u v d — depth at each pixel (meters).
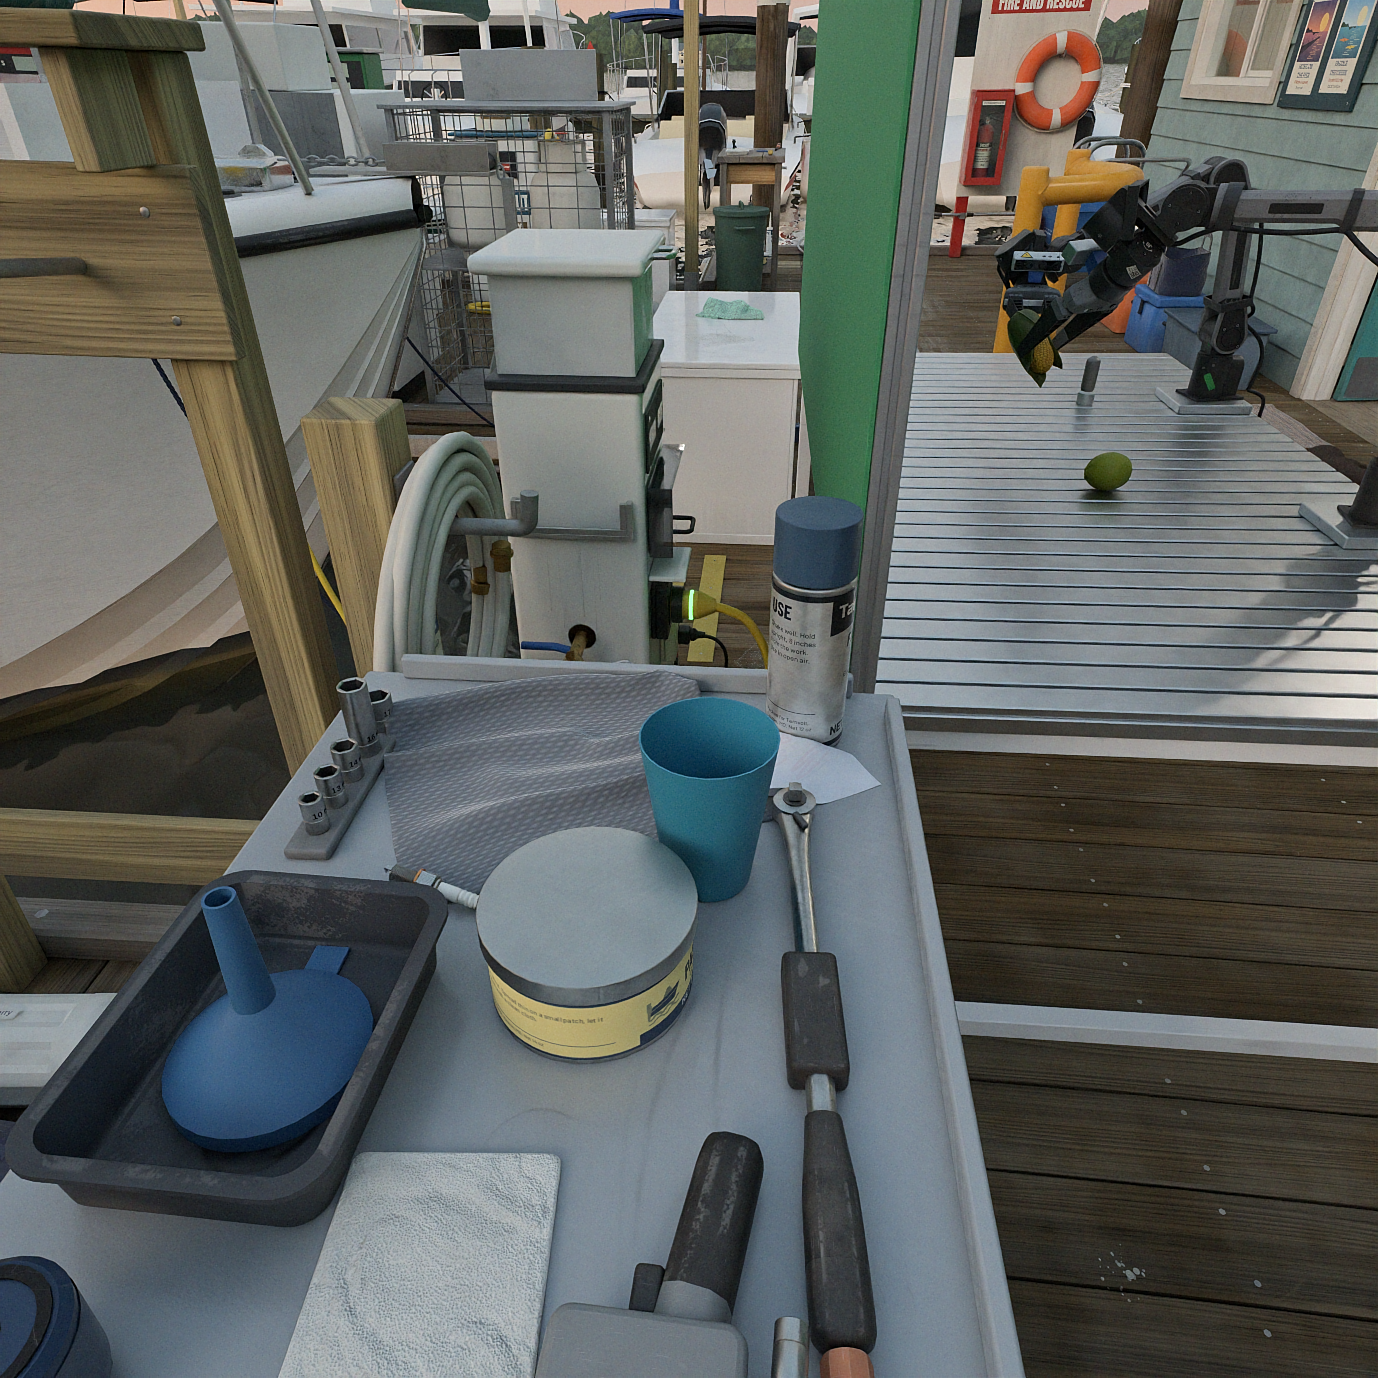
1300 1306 1.256
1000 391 2.116
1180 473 1.679
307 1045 0.525
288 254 2.235
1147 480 1.660
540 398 1.377
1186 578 1.335
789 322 3.371
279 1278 0.460
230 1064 0.511
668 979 0.549
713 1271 0.429
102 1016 0.526
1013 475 1.679
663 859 0.598
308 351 2.422
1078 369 2.268
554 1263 0.464
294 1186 0.445
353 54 5.935
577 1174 0.500
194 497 2.484
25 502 2.298
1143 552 1.408
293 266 2.262
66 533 2.386
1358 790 2.125
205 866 1.443
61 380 2.151
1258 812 2.063
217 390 1.071
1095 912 1.819
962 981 1.681
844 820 0.733
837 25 1.502
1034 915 1.812
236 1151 0.508
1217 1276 1.281
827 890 0.670
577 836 0.616
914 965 0.614
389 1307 0.443
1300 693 1.093
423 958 0.557
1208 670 1.132
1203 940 1.762
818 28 2.037
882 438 0.913
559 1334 0.403
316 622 1.270
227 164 2.326
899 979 0.605
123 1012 0.529
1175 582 1.325
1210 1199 1.365
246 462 1.113
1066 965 1.712
